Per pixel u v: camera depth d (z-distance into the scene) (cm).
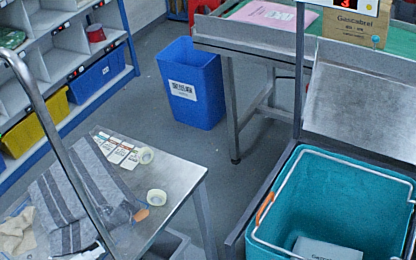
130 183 117.2
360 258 156.2
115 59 281.4
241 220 122.6
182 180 116.0
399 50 150.6
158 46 340.0
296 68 126.9
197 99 229.0
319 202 160.8
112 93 288.0
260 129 241.9
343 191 148.1
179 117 251.8
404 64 129.7
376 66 137.4
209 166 222.7
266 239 145.3
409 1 298.7
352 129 135.5
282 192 143.9
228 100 192.3
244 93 272.1
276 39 156.0
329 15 154.3
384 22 143.1
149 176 118.6
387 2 145.4
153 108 270.4
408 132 127.0
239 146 232.5
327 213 162.4
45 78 232.5
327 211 161.6
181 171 118.8
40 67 227.3
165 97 278.8
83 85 261.2
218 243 183.2
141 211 108.4
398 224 138.3
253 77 286.2
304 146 143.8
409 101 130.2
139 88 291.8
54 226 104.2
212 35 173.6
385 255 153.0
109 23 283.6
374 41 130.3
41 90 229.0
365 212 148.3
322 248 161.2
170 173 118.7
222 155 228.3
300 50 121.4
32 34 208.0
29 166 236.2
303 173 153.3
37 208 112.0
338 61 146.1
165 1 373.2
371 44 152.8
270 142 232.1
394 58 130.7
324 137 230.1
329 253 158.7
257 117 250.9
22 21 205.5
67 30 251.4
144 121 260.5
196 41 178.6
